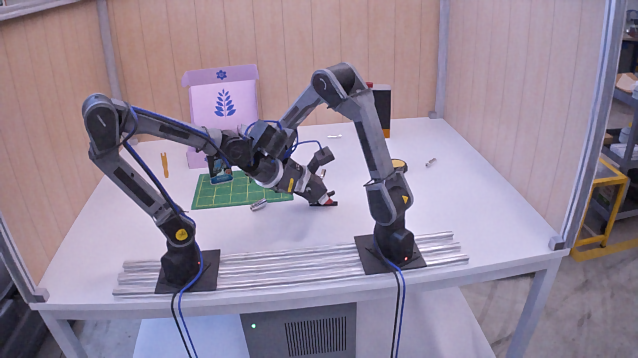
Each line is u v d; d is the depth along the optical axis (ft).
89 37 4.203
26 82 2.900
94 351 5.459
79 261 3.151
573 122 2.911
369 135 2.687
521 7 3.371
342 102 2.643
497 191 3.912
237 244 3.351
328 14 4.929
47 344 5.471
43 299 2.666
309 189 3.508
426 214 3.626
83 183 3.994
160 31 4.746
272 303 2.933
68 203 3.615
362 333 4.920
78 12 3.866
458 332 4.813
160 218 2.537
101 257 3.206
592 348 5.072
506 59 3.812
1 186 2.514
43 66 3.184
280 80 5.260
